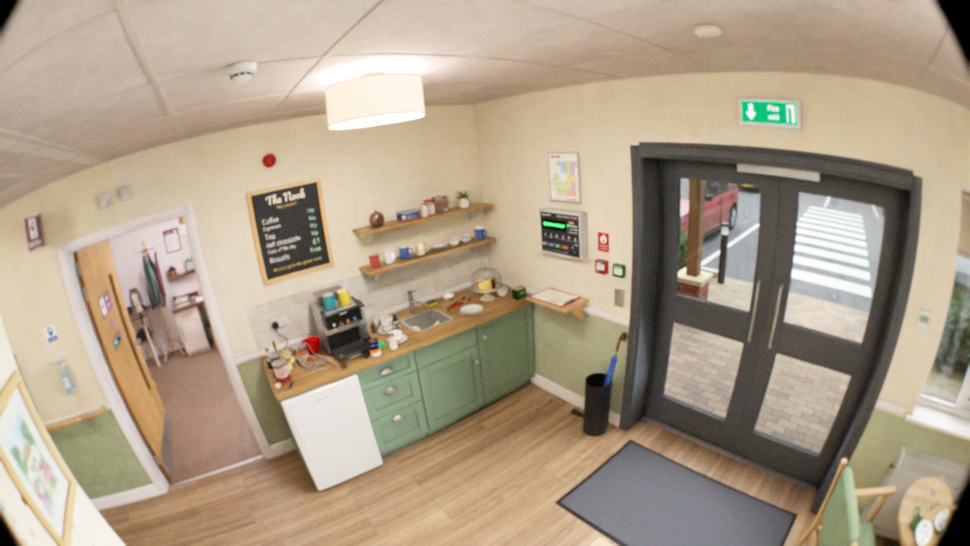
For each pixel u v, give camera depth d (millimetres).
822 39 760
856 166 1192
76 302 1683
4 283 1183
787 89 1390
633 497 2204
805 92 1314
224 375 4120
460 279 3652
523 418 3212
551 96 2664
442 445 2970
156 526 1831
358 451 2580
